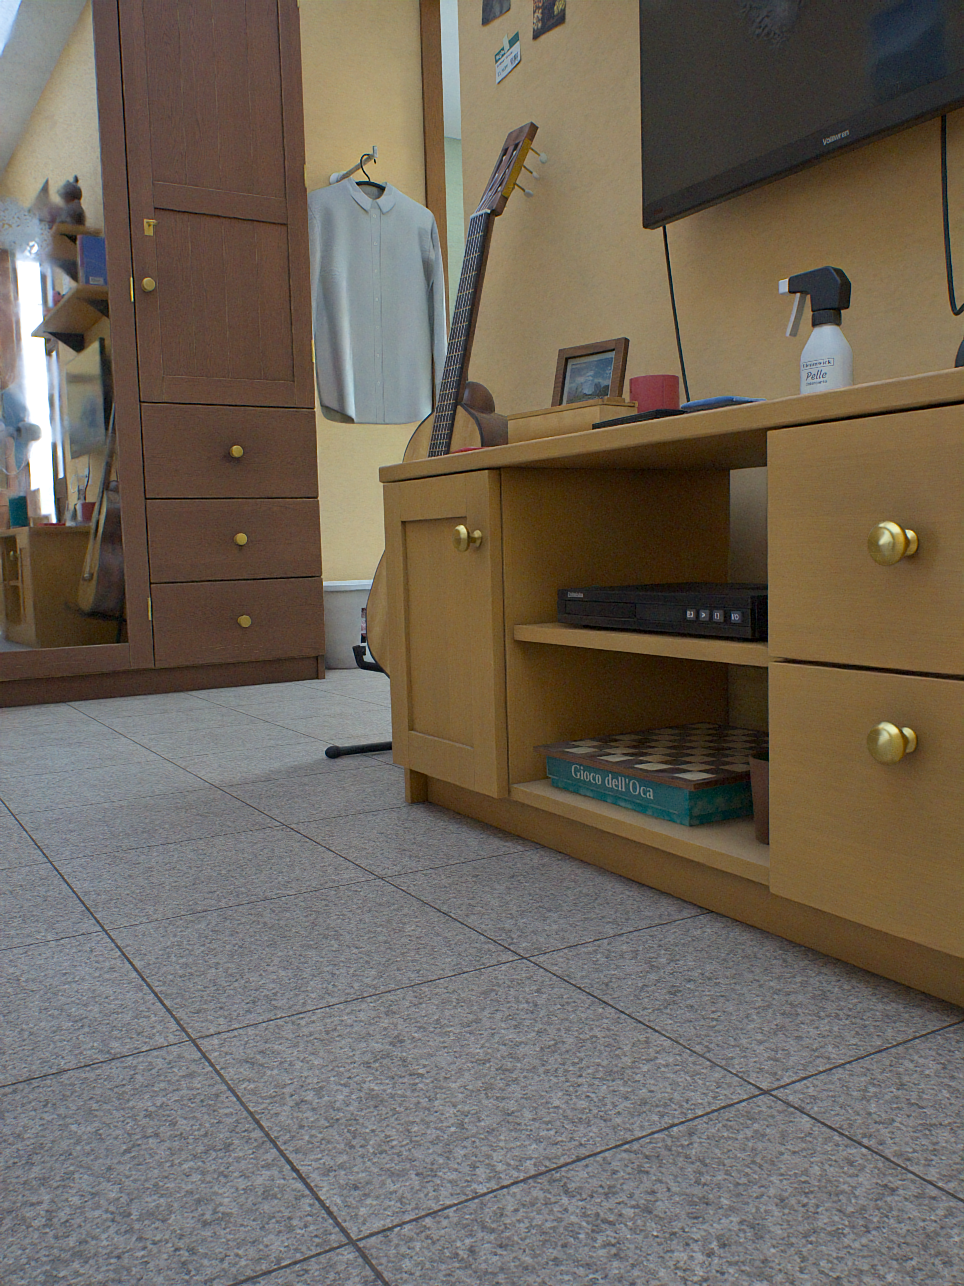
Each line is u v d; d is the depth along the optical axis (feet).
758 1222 2.091
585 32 6.190
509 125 6.897
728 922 3.724
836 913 3.145
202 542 10.237
